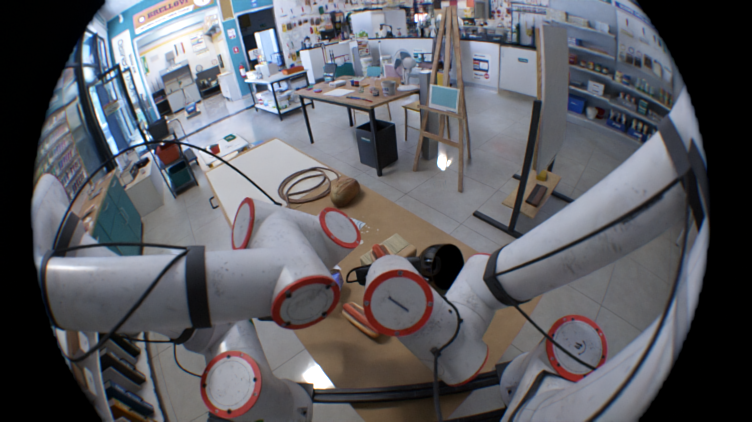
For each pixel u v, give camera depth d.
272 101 4.807
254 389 0.326
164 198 3.088
